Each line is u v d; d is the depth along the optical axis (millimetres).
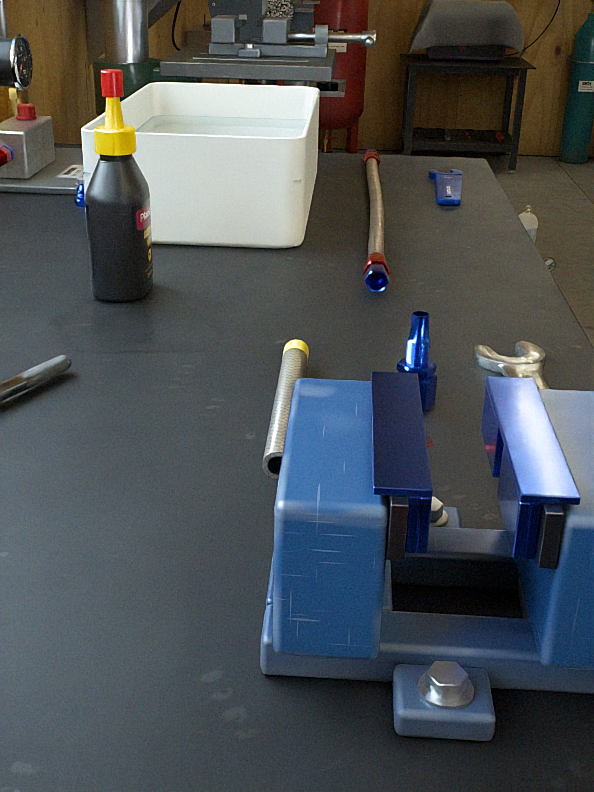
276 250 900
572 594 341
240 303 767
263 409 595
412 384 412
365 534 336
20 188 1075
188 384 625
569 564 336
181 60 1520
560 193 5249
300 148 869
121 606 416
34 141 1117
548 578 348
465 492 510
